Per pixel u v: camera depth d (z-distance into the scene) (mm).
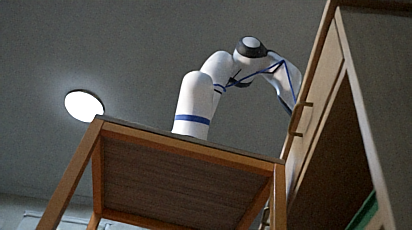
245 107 3027
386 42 533
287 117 3039
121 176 947
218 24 2500
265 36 2513
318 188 745
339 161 675
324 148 655
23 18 2707
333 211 798
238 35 2539
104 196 1037
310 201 783
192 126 1051
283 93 1320
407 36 547
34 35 2807
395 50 519
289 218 846
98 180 931
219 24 2499
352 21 575
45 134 3716
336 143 641
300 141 776
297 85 1321
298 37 2481
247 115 3091
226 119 3164
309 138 692
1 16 2723
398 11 603
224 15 2443
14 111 3520
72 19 2648
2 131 3789
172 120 3277
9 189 4631
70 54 2892
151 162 882
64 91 3212
